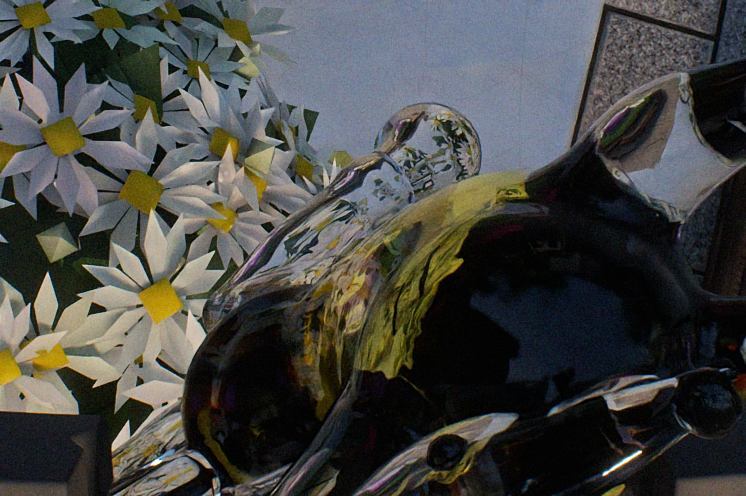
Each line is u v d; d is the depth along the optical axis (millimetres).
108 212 232
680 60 1376
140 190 236
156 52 252
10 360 218
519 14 454
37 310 220
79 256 250
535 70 449
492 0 454
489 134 442
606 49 1372
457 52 448
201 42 273
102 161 230
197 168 241
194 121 253
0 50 235
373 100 442
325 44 445
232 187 251
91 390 246
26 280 244
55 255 224
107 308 231
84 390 245
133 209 237
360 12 449
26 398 224
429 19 450
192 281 230
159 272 229
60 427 102
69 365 225
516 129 443
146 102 250
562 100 447
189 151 249
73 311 221
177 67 281
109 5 262
